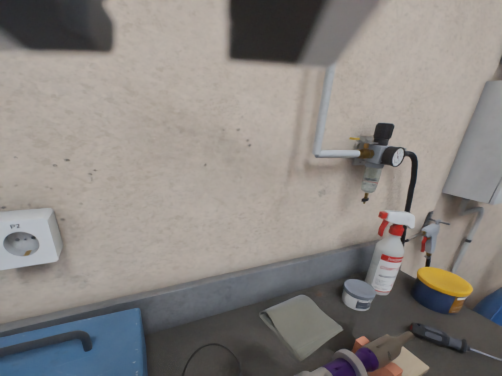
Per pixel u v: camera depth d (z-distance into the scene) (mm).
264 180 530
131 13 333
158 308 513
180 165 441
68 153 363
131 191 423
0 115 317
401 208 797
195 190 472
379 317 616
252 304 634
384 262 656
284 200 576
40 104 329
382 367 432
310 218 636
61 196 381
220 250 553
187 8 357
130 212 436
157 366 464
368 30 496
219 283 558
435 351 532
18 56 303
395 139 656
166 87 384
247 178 511
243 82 431
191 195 473
